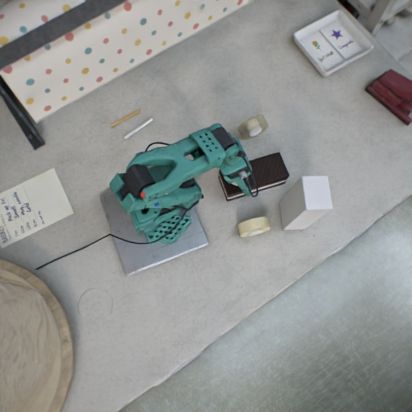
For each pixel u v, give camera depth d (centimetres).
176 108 78.9
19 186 74.3
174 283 69.0
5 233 71.7
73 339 66.5
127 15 66.0
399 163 75.2
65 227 72.0
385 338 151.3
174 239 68.3
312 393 146.0
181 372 148.4
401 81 73.8
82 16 60.6
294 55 82.3
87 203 73.3
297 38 80.9
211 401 145.5
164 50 78.3
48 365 61.5
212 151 52.3
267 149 76.2
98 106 79.1
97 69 71.5
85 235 71.6
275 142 76.6
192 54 82.5
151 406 145.1
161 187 49.0
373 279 157.8
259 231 67.7
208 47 83.0
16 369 61.4
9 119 78.5
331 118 78.0
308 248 70.6
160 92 79.9
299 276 69.3
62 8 61.5
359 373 147.8
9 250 70.9
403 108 76.3
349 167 75.0
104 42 67.3
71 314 67.6
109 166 75.4
